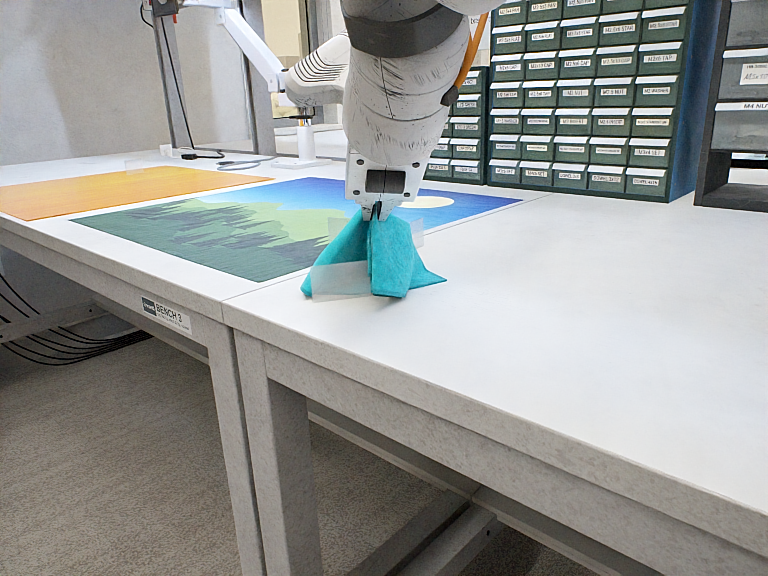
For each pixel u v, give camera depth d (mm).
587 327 495
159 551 1369
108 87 2420
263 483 653
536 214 924
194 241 838
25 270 2326
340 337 495
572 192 1072
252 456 654
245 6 1827
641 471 318
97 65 2372
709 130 894
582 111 1012
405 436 460
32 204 1184
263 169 1602
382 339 488
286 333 525
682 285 585
